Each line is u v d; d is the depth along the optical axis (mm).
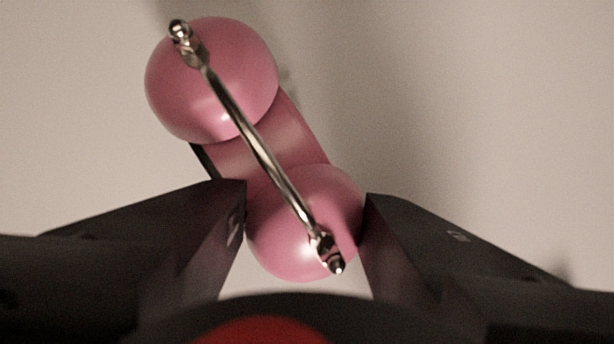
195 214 86
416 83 262
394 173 264
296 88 252
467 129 269
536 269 75
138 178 242
